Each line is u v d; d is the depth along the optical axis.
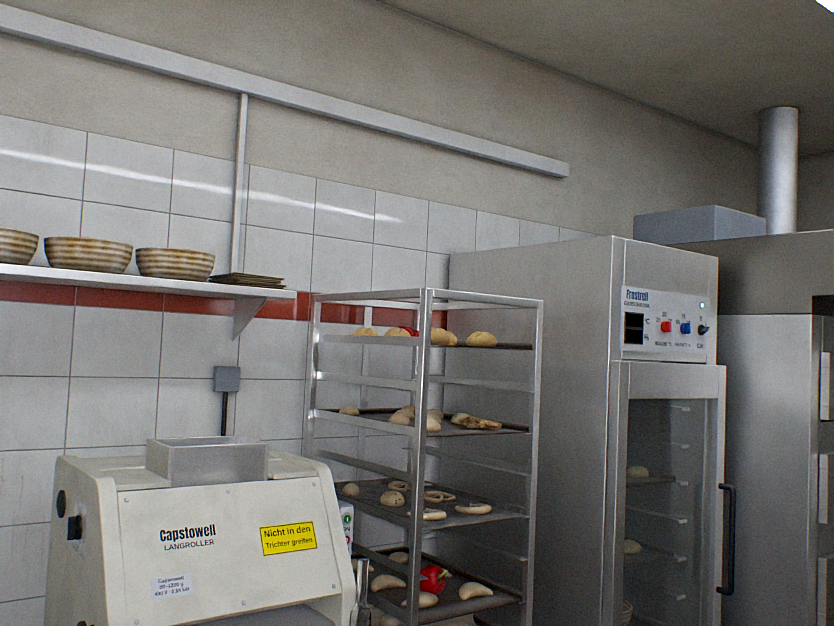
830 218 4.373
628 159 3.647
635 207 3.674
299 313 2.523
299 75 2.544
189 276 2.065
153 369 2.222
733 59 3.121
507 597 2.235
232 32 2.398
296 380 2.512
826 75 3.246
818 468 2.486
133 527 1.641
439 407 2.888
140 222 2.206
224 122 2.376
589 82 3.459
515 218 3.159
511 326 2.609
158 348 2.232
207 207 2.333
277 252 2.477
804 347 2.488
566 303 2.416
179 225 2.277
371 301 2.616
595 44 3.035
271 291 2.177
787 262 2.554
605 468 2.249
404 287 2.795
